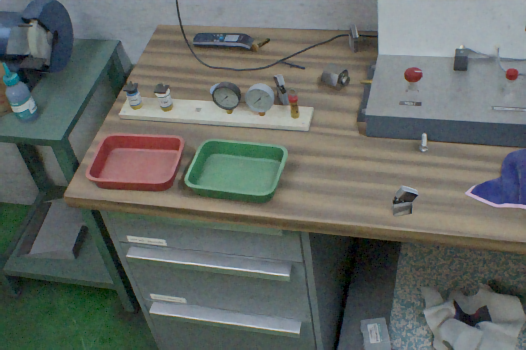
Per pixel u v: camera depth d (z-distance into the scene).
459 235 1.422
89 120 2.430
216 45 1.928
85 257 2.449
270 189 1.515
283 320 1.903
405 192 1.425
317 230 1.515
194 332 2.068
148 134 1.684
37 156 2.609
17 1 2.131
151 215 1.616
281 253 1.700
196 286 1.891
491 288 2.126
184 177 1.630
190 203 1.574
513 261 2.179
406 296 2.146
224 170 1.624
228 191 1.528
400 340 2.051
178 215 1.592
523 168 1.470
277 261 1.727
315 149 1.635
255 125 1.701
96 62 2.079
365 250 2.281
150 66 1.929
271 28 1.973
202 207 1.561
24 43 1.948
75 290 2.556
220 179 1.607
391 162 1.577
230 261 1.749
